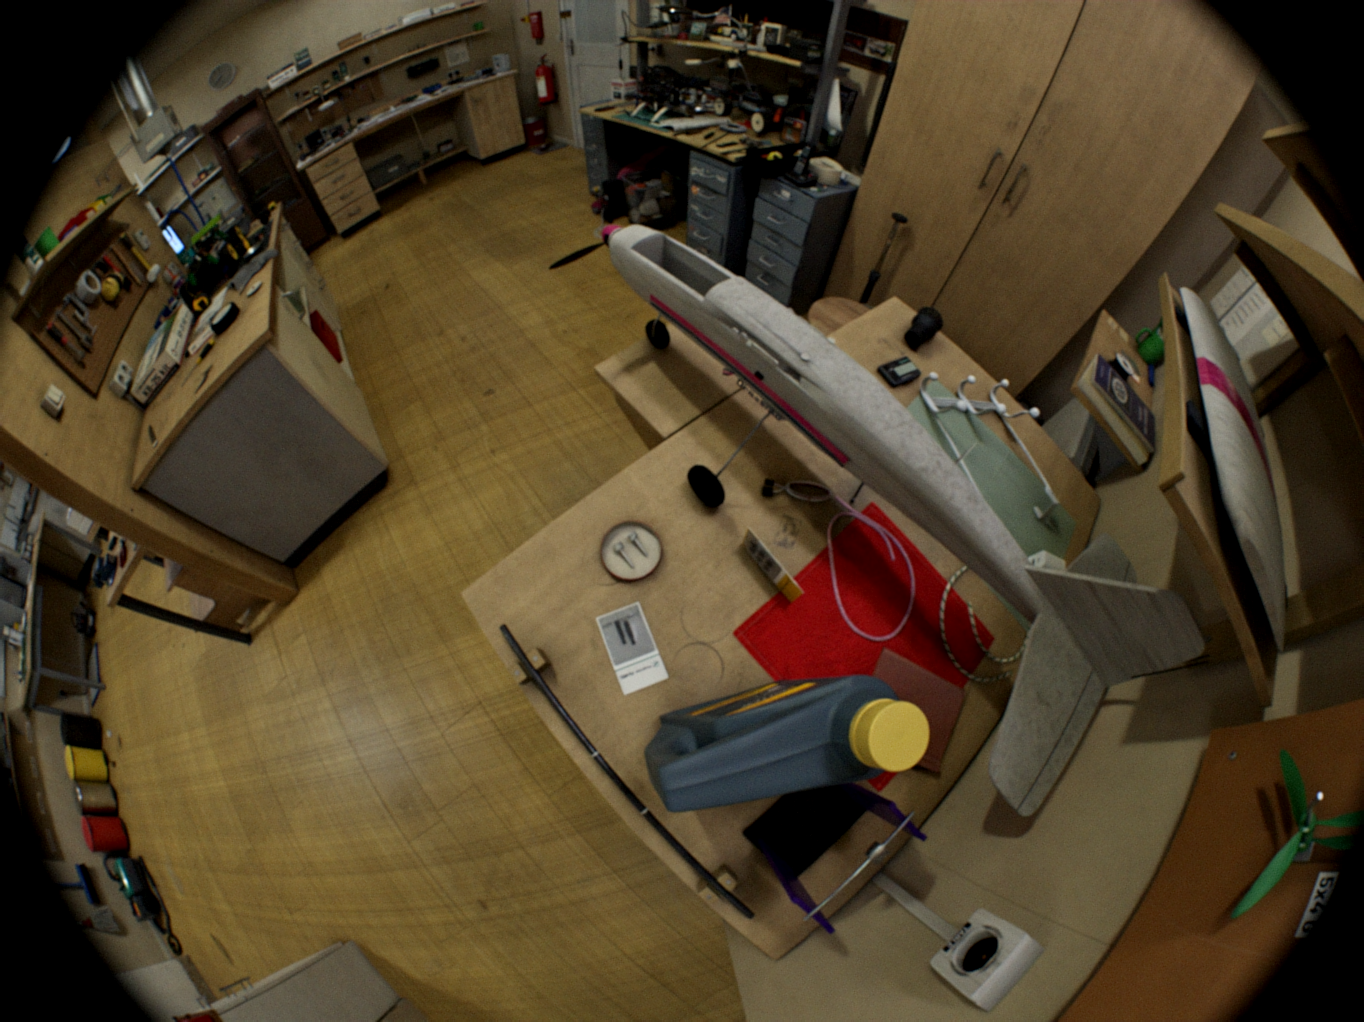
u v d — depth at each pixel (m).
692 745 0.339
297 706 1.071
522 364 1.681
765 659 0.509
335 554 1.312
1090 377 0.582
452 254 2.046
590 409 1.598
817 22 0.920
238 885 0.664
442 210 2.317
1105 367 0.590
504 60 1.875
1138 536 0.457
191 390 0.589
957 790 0.442
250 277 0.778
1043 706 0.305
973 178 0.884
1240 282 0.316
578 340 1.743
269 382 0.770
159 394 0.592
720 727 0.296
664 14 1.109
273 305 0.731
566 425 1.565
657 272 0.490
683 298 0.483
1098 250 0.711
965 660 0.514
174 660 1.003
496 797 1.060
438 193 2.464
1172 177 0.354
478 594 0.520
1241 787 0.081
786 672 0.504
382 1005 0.563
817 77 1.178
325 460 1.114
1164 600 0.212
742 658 0.509
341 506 1.302
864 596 0.545
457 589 1.303
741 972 0.372
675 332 0.715
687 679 0.497
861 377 0.408
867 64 0.977
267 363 0.730
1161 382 0.631
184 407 0.566
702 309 0.471
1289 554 0.131
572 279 1.920
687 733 0.348
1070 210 0.704
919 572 0.561
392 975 0.701
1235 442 0.127
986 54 0.511
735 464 0.612
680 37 1.097
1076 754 0.305
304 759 0.999
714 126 1.363
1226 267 0.394
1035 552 0.585
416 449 1.502
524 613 0.515
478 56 1.953
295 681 1.106
